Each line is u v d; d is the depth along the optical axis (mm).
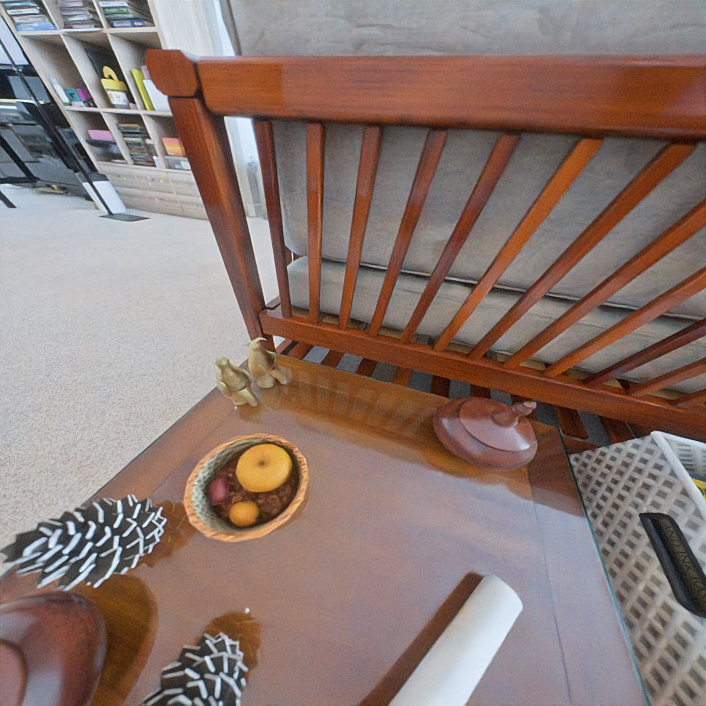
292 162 293
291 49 213
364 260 393
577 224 259
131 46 1409
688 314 315
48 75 1591
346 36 197
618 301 324
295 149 279
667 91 157
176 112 250
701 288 238
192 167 290
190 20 1321
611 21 159
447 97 188
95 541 205
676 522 296
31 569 180
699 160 197
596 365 380
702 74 149
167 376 691
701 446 343
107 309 936
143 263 1295
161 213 2177
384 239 344
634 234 252
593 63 159
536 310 356
